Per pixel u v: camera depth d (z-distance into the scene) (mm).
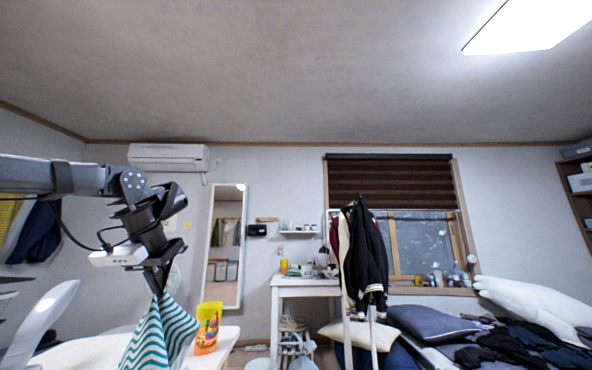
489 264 2564
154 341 454
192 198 2637
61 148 2510
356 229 1596
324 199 2668
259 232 2479
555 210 2741
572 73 1795
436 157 2779
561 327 2018
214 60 1545
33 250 2203
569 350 1675
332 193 2668
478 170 2837
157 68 1627
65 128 2509
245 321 2341
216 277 2321
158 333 463
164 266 519
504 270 2555
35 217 2219
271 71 1640
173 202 503
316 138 2716
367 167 2738
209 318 698
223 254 2377
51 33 1431
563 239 2662
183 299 2375
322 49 1458
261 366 1551
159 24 1315
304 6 1203
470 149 2905
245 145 2811
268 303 2388
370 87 1820
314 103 2023
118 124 2396
